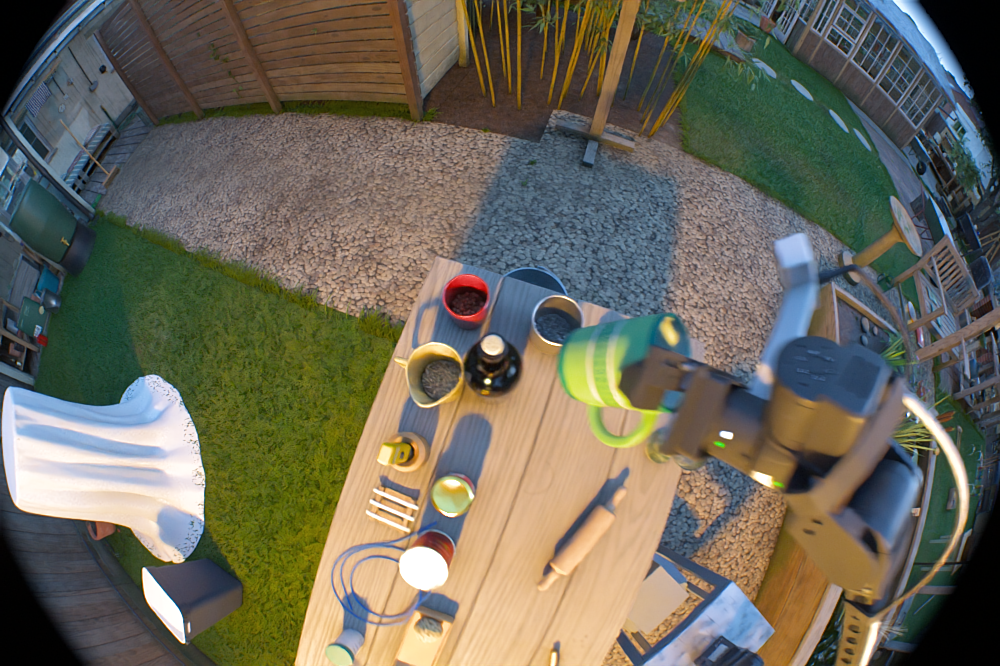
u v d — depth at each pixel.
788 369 0.144
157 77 1.604
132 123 2.573
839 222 1.776
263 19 1.226
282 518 1.201
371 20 1.277
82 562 0.568
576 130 1.793
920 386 1.087
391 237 1.636
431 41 1.631
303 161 1.847
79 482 0.548
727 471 1.259
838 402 0.104
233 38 1.345
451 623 0.455
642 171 1.793
